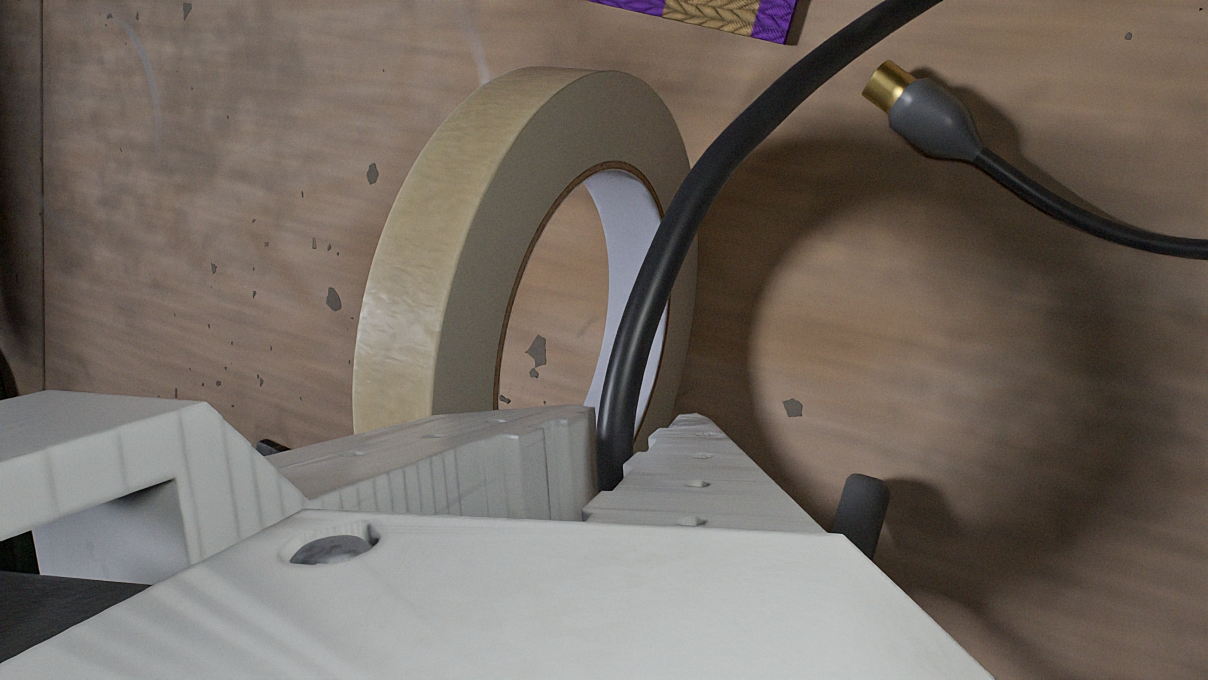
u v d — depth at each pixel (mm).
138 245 347
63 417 53
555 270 260
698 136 234
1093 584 205
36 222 376
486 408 156
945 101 194
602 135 174
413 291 142
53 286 377
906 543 224
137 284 350
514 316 269
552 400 267
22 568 397
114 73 339
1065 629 209
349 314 300
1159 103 185
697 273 239
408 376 142
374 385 146
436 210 144
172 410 53
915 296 214
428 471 78
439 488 80
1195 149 184
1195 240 183
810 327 227
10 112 374
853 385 224
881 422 222
